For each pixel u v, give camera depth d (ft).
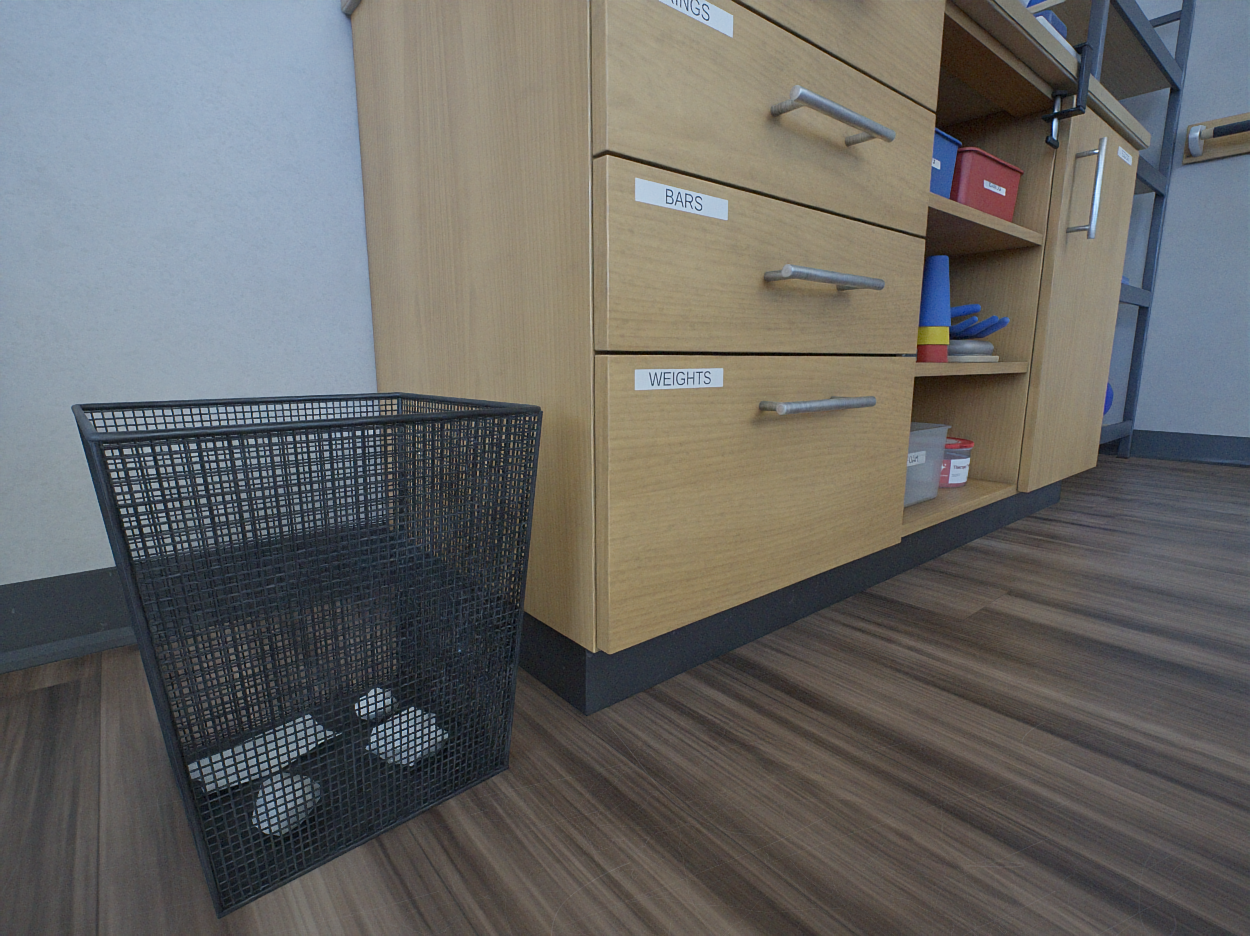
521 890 1.351
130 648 2.474
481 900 1.326
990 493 3.684
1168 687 2.189
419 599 2.129
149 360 2.450
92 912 1.296
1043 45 3.014
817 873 1.396
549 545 1.932
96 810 1.588
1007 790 1.666
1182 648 2.484
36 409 2.260
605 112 1.511
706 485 1.930
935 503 3.428
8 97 2.110
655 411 1.747
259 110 2.570
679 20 1.613
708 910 1.302
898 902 1.322
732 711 2.037
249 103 2.545
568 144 1.628
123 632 2.504
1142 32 5.407
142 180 2.363
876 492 2.637
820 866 1.416
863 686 2.194
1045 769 1.751
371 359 2.993
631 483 1.726
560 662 2.090
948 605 2.915
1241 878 1.384
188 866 1.414
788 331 2.091
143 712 2.027
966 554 3.676
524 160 1.796
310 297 2.786
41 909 1.303
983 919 1.282
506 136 1.856
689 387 1.820
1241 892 1.348
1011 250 3.812
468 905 1.314
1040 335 3.751
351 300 2.899
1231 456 6.701
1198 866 1.417
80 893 1.342
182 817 1.564
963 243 3.633
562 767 1.757
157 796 1.639
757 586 2.176
